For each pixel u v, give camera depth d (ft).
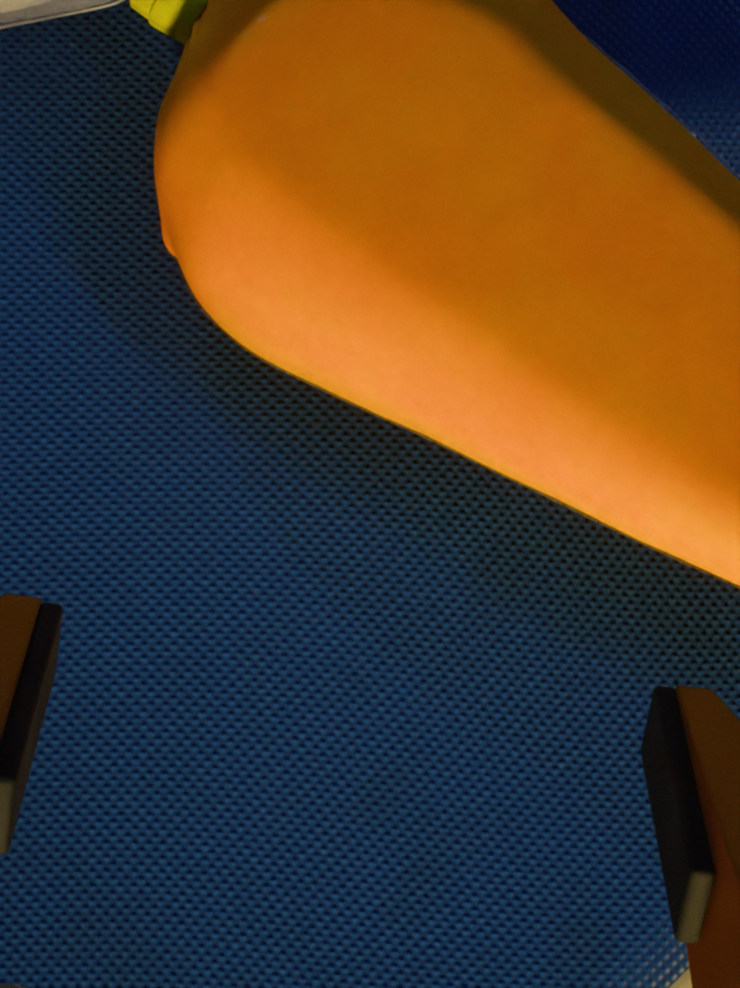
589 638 1.312
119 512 1.296
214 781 1.270
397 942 1.261
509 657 1.304
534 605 1.313
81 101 1.347
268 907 1.258
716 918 0.643
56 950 1.239
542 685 1.303
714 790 0.677
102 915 1.246
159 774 1.267
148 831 1.259
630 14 1.399
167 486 1.303
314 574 1.302
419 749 1.287
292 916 1.258
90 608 1.283
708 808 0.674
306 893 1.262
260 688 1.284
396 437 1.325
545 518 1.325
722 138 1.386
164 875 1.255
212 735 1.275
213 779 1.270
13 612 0.724
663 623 1.319
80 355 1.314
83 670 1.274
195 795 1.267
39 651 0.708
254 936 1.253
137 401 1.312
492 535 1.319
